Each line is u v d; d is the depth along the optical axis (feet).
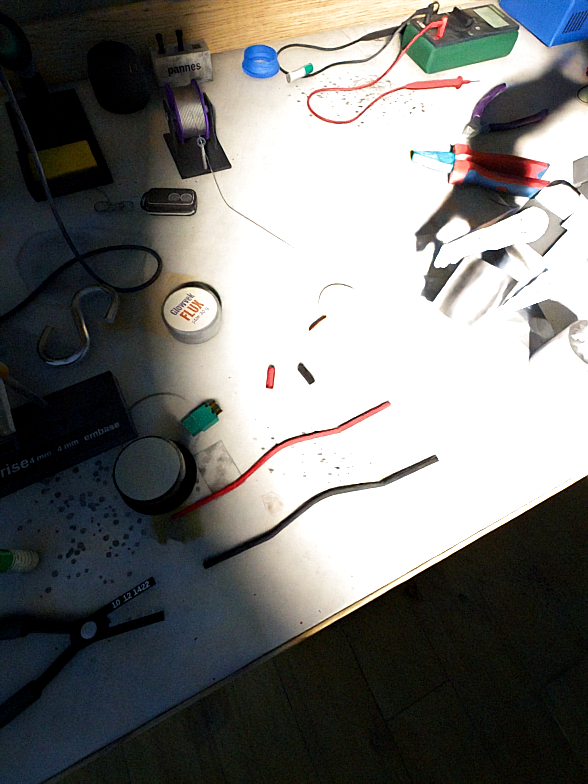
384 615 3.332
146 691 0.801
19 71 1.287
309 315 1.204
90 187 1.372
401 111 1.657
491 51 1.797
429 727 3.030
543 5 1.865
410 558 0.931
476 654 3.247
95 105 1.572
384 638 3.262
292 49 1.812
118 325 1.155
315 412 1.072
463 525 0.968
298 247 1.315
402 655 3.219
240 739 2.944
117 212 1.340
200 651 0.834
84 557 0.897
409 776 2.905
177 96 1.288
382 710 3.062
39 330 1.135
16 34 1.167
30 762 0.747
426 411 1.090
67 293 1.193
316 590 0.893
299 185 1.440
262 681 3.098
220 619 0.860
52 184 1.309
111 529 0.924
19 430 0.958
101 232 1.299
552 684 3.186
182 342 1.139
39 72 1.554
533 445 1.064
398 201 1.431
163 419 1.042
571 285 0.883
